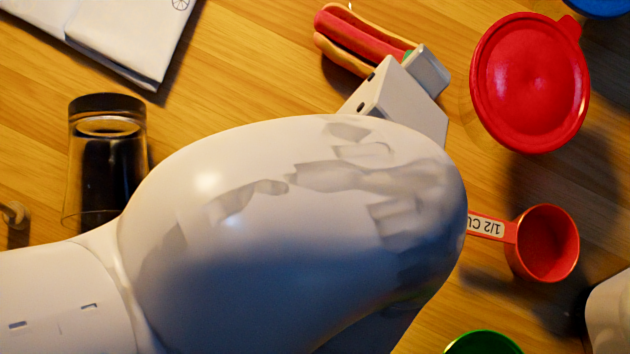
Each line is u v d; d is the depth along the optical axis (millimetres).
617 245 794
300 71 774
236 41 770
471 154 787
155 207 253
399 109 434
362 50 754
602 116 814
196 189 250
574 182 798
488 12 813
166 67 738
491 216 739
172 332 249
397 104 436
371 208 286
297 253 254
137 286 253
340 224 270
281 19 780
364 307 282
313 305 259
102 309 245
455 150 785
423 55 469
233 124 757
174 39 742
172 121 749
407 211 302
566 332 773
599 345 699
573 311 777
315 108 771
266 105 764
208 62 763
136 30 742
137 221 258
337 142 298
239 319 246
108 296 249
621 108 818
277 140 278
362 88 470
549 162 797
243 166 259
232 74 764
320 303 261
